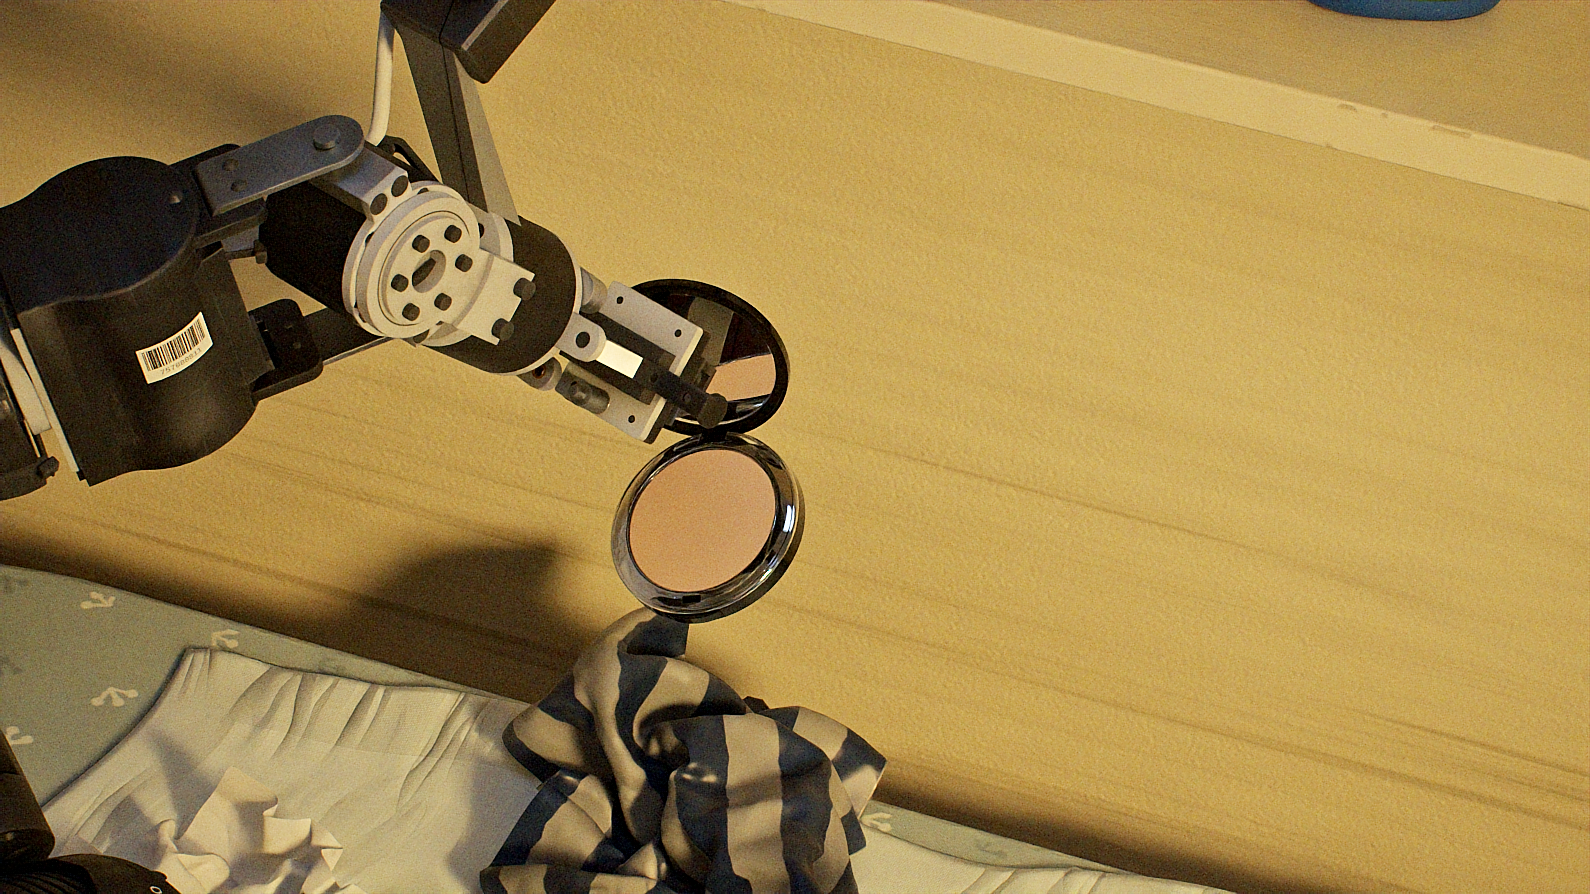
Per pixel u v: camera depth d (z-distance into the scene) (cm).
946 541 204.2
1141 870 211.6
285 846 191.3
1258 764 205.6
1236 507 197.7
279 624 220.9
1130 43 166.2
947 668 208.5
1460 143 163.5
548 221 201.2
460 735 201.0
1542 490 191.9
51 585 207.6
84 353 150.0
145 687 202.5
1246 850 208.8
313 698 202.0
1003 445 200.0
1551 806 201.5
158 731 199.8
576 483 209.4
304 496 215.5
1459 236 186.1
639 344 161.4
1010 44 167.4
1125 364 195.3
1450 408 191.1
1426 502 194.3
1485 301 187.5
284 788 197.6
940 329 197.5
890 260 196.3
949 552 204.5
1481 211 185.1
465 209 152.8
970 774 211.7
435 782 198.6
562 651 215.8
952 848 197.8
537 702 196.7
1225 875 210.1
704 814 189.7
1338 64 166.1
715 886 189.1
